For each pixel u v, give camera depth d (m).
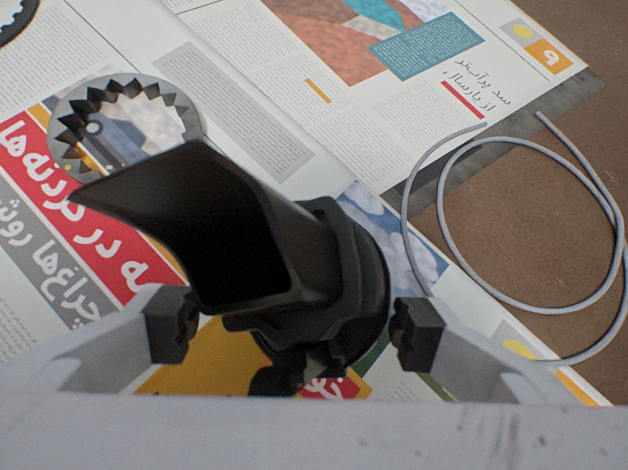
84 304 0.156
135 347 0.076
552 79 0.267
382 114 0.225
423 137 0.224
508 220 0.212
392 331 0.098
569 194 0.228
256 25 0.235
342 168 0.204
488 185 0.219
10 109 0.183
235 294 0.101
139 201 0.065
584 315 0.197
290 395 0.071
